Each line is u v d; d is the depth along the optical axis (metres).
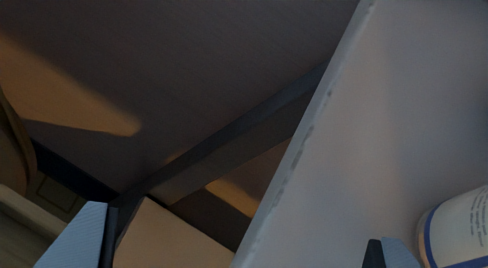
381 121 0.727
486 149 0.757
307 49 0.947
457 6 0.778
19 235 0.716
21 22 1.134
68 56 1.152
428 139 0.739
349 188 0.704
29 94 1.274
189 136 1.186
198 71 1.060
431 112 0.746
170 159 1.256
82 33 1.097
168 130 1.196
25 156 0.935
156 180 1.181
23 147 0.922
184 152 1.225
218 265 1.202
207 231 1.388
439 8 0.771
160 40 1.042
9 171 0.945
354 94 0.724
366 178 0.711
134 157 1.295
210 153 1.047
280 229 0.677
